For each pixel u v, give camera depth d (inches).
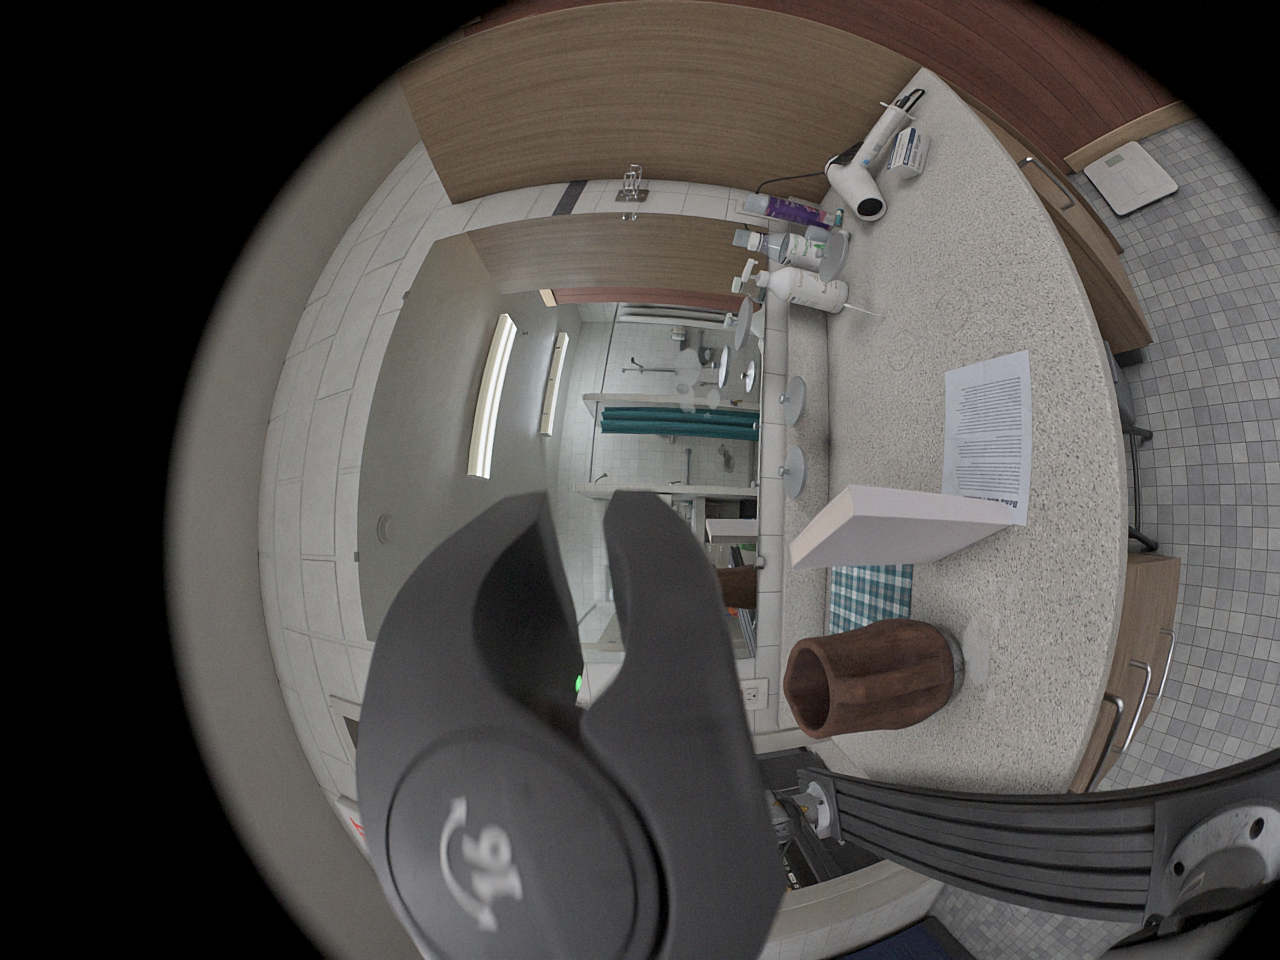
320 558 13.09
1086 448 7.97
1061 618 9.04
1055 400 8.87
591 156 15.20
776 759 98.15
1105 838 4.21
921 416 16.24
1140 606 10.60
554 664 3.54
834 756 91.30
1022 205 7.00
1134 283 16.48
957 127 7.27
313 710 10.96
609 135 13.19
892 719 12.19
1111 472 7.16
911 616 17.24
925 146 9.89
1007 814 8.06
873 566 20.76
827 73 8.15
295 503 10.89
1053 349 8.43
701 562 2.76
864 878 40.56
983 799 10.15
